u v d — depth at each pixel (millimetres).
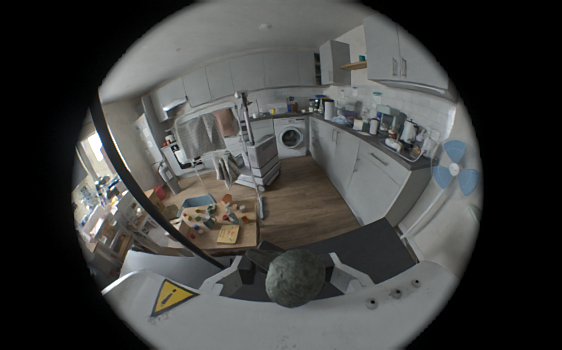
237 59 1342
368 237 338
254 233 833
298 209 1488
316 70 1789
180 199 1892
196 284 269
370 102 1088
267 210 1530
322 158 1862
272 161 1752
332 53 970
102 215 580
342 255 314
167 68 973
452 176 298
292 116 2061
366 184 957
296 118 2008
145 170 1838
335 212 1377
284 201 1618
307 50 1491
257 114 2156
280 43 1280
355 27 512
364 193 1003
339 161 1374
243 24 618
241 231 853
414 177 516
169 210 1614
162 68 883
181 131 683
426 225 632
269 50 1469
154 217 135
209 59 1366
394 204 670
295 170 2159
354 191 1167
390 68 431
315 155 2137
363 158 936
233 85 1671
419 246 682
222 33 704
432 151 450
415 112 562
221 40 868
